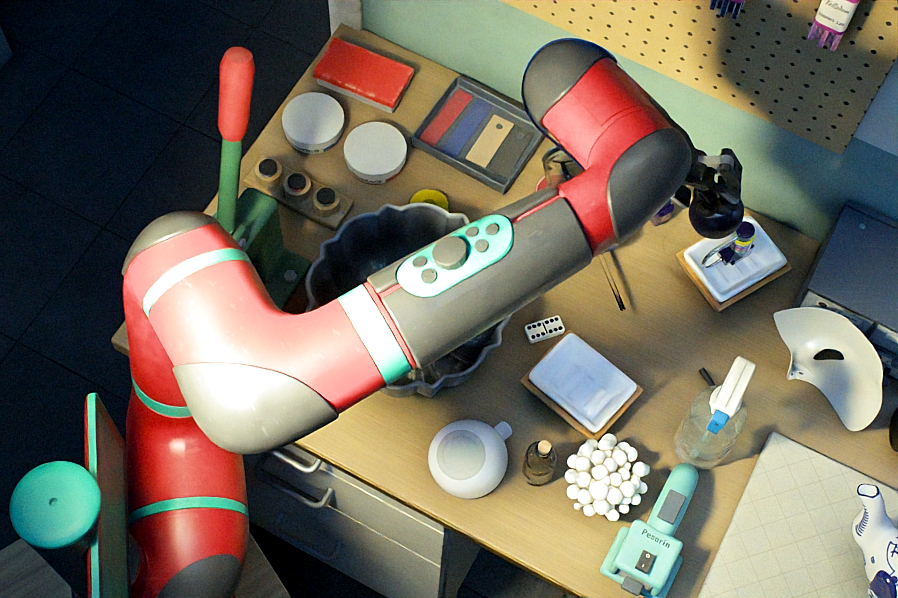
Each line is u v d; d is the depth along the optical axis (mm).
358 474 1653
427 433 1677
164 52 2985
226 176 1498
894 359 1654
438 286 1116
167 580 1415
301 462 1868
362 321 1114
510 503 1641
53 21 3012
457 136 1866
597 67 1213
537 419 1690
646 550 1551
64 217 2792
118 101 2923
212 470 1460
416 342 1117
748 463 1674
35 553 1788
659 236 1813
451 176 1844
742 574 1599
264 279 1727
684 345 1742
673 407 1704
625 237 1168
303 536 2276
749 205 1835
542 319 1752
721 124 1717
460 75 1919
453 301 1117
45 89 2931
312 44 3007
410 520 1831
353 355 1109
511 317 1752
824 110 1567
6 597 1761
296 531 2271
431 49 1911
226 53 1381
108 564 1273
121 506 1377
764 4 1472
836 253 1673
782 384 1723
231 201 1529
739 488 1659
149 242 1150
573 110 1201
